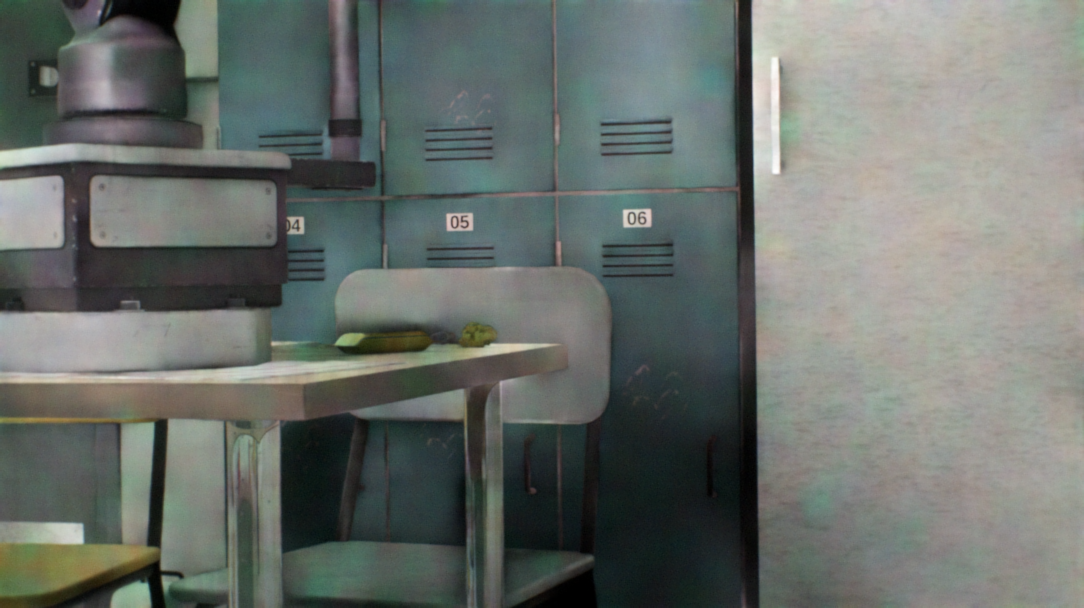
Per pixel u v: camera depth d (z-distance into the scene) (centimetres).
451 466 314.5
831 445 298.8
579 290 240.0
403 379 151.5
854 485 297.9
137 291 148.7
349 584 215.4
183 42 372.0
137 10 154.8
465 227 313.1
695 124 302.4
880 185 296.0
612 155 306.2
